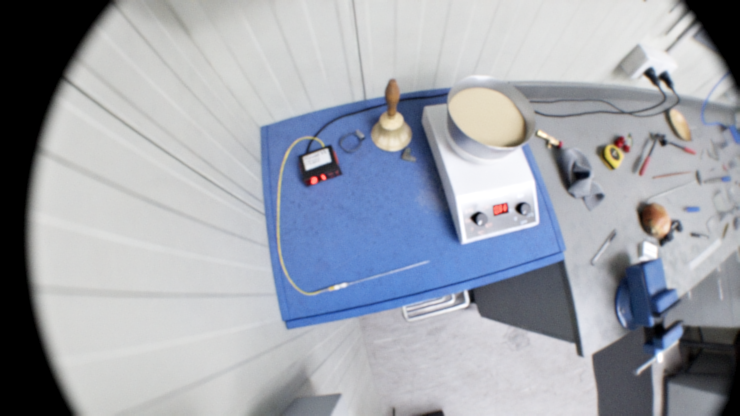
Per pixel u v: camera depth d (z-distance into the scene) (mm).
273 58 364
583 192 537
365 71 459
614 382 1267
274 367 364
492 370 1308
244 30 289
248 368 293
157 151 203
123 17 122
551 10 340
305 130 525
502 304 946
